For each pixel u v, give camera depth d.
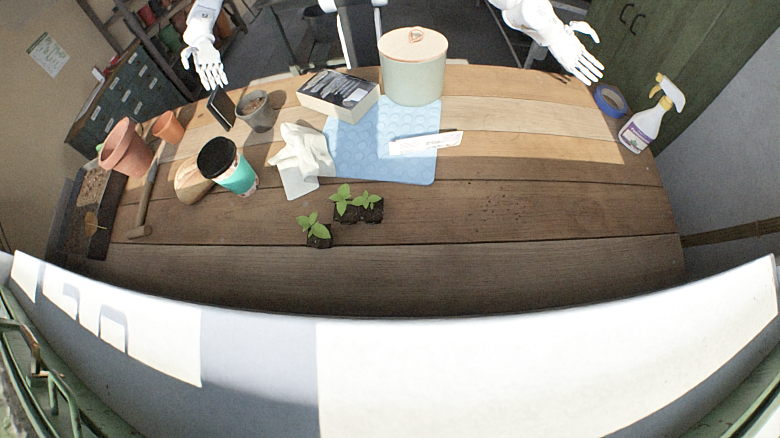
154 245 0.491
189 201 0.490
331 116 0.567
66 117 0.671
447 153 0.524
